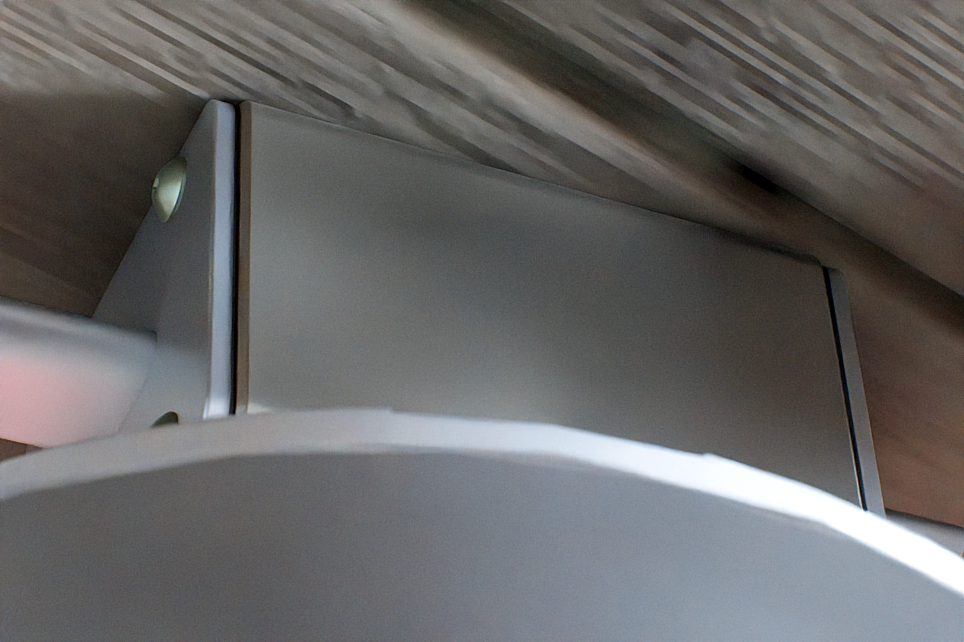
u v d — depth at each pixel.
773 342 0.195
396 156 0.190
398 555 0.071
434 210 0.189
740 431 0.188
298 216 0.183
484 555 0.072
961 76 0.189
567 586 0.070
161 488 0.079
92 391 0.187
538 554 0.072
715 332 0.193
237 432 0.083
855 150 0.195
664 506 0.079
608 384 0.185
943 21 0.185
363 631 0.066
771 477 0.086
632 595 0.070
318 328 0.177
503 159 0.195
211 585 0.069
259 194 0.182
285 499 0.076
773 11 0.184
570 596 0.069
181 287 0.183
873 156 0.196
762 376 0.192
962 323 0.215
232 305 0.177
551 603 0.069
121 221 0.198
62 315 0.184
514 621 0.067
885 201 0.199
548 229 0.192
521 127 0.192
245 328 0.175
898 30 0.186
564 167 0.196
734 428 0.188
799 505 0.083
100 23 0.182
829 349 0.197
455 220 0.189
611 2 0.182
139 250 0.197
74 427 0.190
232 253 0.179
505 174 0.194
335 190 0.186
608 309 0.190
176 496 0.078
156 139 0.191
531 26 0.184
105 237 0.199
